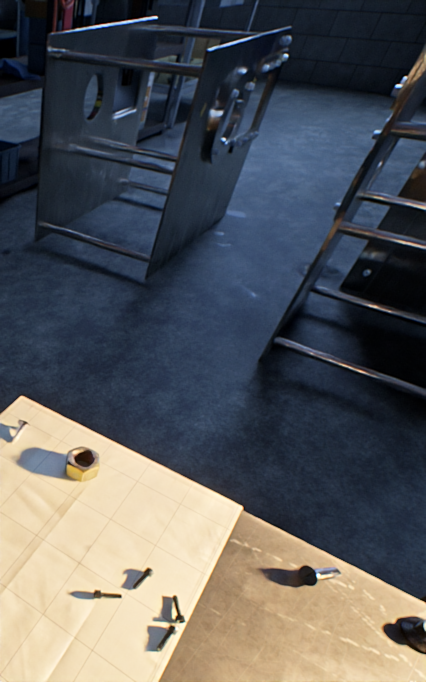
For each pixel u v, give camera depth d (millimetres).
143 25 2057
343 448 1310
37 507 413
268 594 360
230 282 1968
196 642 334
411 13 4288
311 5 4669
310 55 4883
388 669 322
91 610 349
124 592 359
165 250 1983
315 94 4626
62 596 357
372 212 2510
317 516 1151
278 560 380
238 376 1530
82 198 2374
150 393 1470
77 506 414
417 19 4286
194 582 365
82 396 1458
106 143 2296
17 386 1491
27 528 398
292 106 4255
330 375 1536
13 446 464
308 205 2576
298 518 1147
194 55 3916
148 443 1320
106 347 1640
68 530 397
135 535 394
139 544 388
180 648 331
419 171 1595
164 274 2014
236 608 352
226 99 1645
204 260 2108
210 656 328
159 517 407
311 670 322
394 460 1280
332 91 4731
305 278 1347
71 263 2082
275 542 391
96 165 2324
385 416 1401
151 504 416
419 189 1622
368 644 334
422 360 1596
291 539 393
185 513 410
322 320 1767
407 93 943
